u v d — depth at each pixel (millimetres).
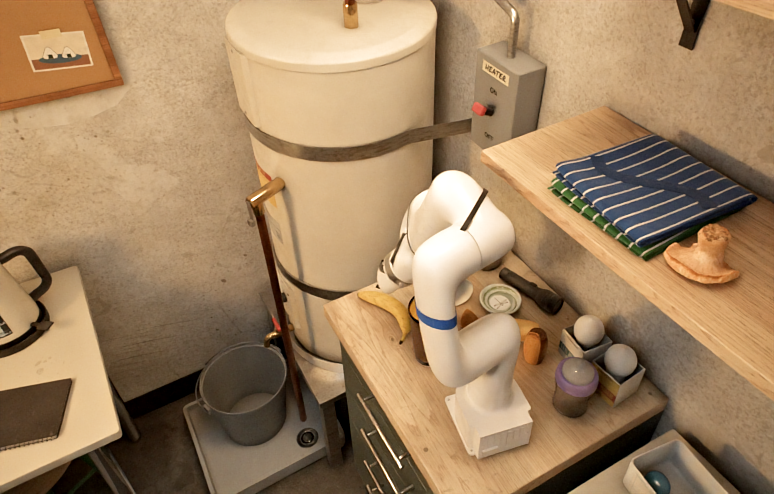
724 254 821
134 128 1621
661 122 1021
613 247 836
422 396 1250
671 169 911
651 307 1193
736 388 1084
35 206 1617
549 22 1171
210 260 1991
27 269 1707
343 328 1387
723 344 713
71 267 1747
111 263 1820
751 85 871
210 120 1710
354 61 1223
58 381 1449
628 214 835
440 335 925
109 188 1683
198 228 1897
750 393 1062
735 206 849
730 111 910
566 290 1420
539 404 1232
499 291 1446
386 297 1409
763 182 904
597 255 849
